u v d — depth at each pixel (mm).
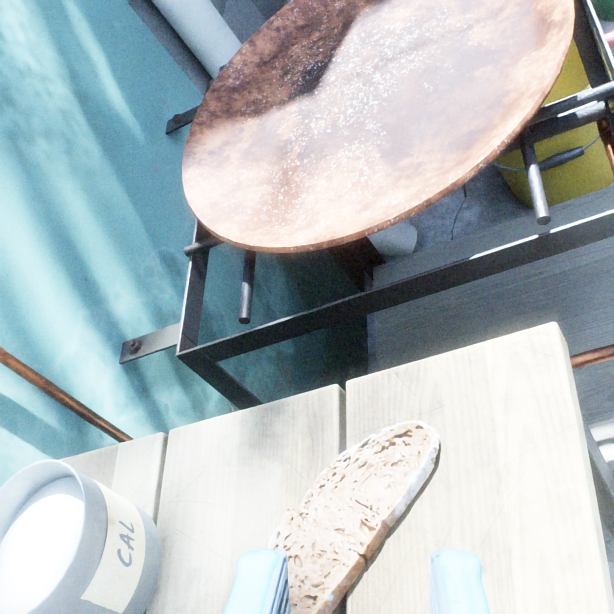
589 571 425
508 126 674
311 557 508
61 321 841
